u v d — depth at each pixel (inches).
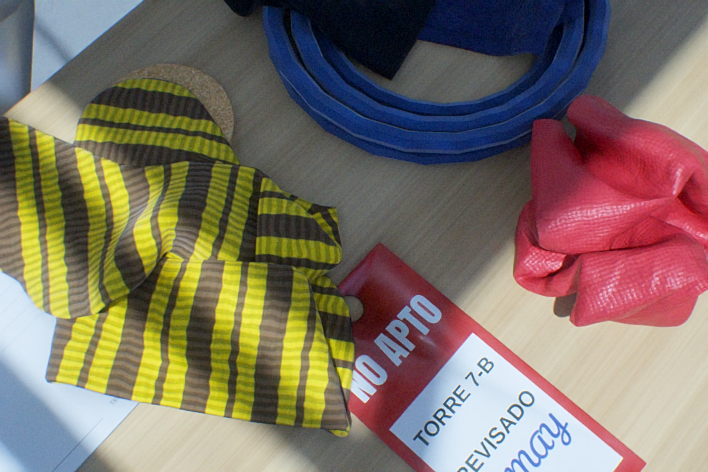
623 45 22.00
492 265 19.60
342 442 18.01
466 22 22.11
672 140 17.48
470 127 19.90
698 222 19.55
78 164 20.19
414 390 18.33
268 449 17.96
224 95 21.11
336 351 18.51
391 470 17.78
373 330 18.86
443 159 20.25
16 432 17.98
